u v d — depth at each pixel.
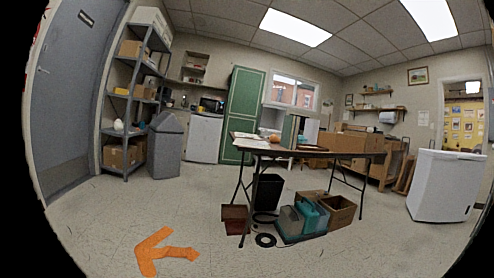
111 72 1.136
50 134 0.375
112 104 1.246
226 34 2.795
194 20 2.322
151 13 1.226
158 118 1.603
